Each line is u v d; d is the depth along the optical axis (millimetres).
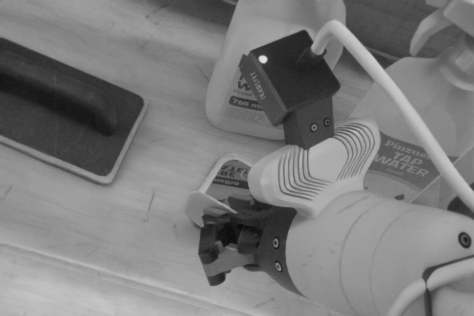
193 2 756
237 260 479
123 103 658
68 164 626
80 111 643
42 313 984
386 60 786
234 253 481
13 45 657
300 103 398
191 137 681
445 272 301
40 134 623
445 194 1485
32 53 658
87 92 601
